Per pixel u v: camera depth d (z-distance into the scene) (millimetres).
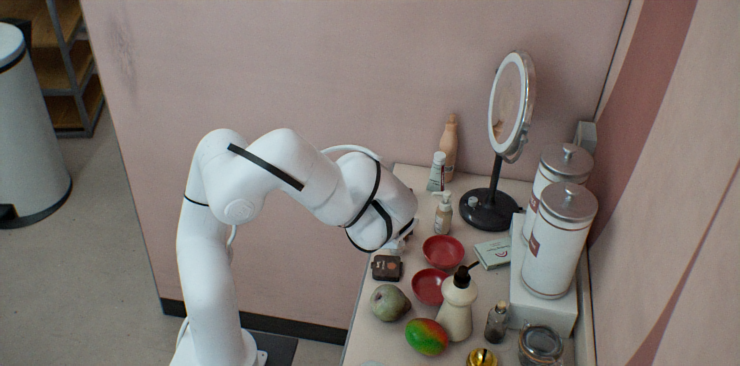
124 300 2368
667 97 993
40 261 2492
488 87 1510
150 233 2066
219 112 1705
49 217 2669
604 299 1183
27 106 2426
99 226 2640
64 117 3070
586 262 1342
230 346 1108
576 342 1272
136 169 1896
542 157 1255
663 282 887
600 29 1375
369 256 1448
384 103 1591
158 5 1537
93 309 2334
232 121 1716
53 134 2630
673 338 819
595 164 1428
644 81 1136
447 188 1629
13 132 2419
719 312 696
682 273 822
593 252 1322
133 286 2417
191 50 1599
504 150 1345
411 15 1433
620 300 1080
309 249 1977
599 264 1258
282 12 1487
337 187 965
